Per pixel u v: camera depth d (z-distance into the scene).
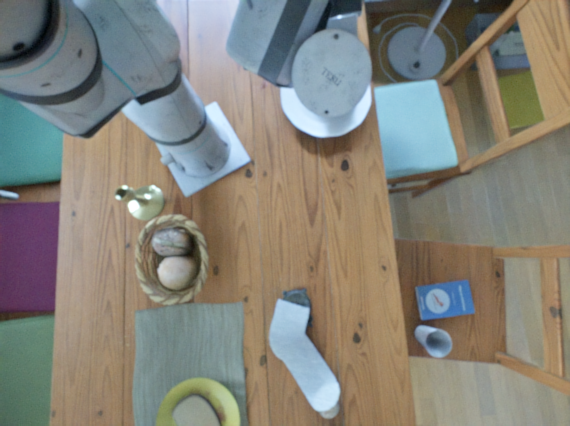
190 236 0.695
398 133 1.044
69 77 0.253
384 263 0.714
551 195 1.498
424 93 1.073
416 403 1.348
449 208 1.487
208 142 0.639
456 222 1.476
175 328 0.687
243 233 0.724
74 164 0.751
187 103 0.502
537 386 1.359
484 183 1.507
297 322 0.655
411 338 0.963
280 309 0.660
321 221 0.729
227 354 0.679
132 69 0.370
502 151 0.866
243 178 0.746
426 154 1.032
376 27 1.628
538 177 1.512
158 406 0.662
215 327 0.688
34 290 0.958
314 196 0.739
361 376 0.674
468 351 0.957
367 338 0.687
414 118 1.055
